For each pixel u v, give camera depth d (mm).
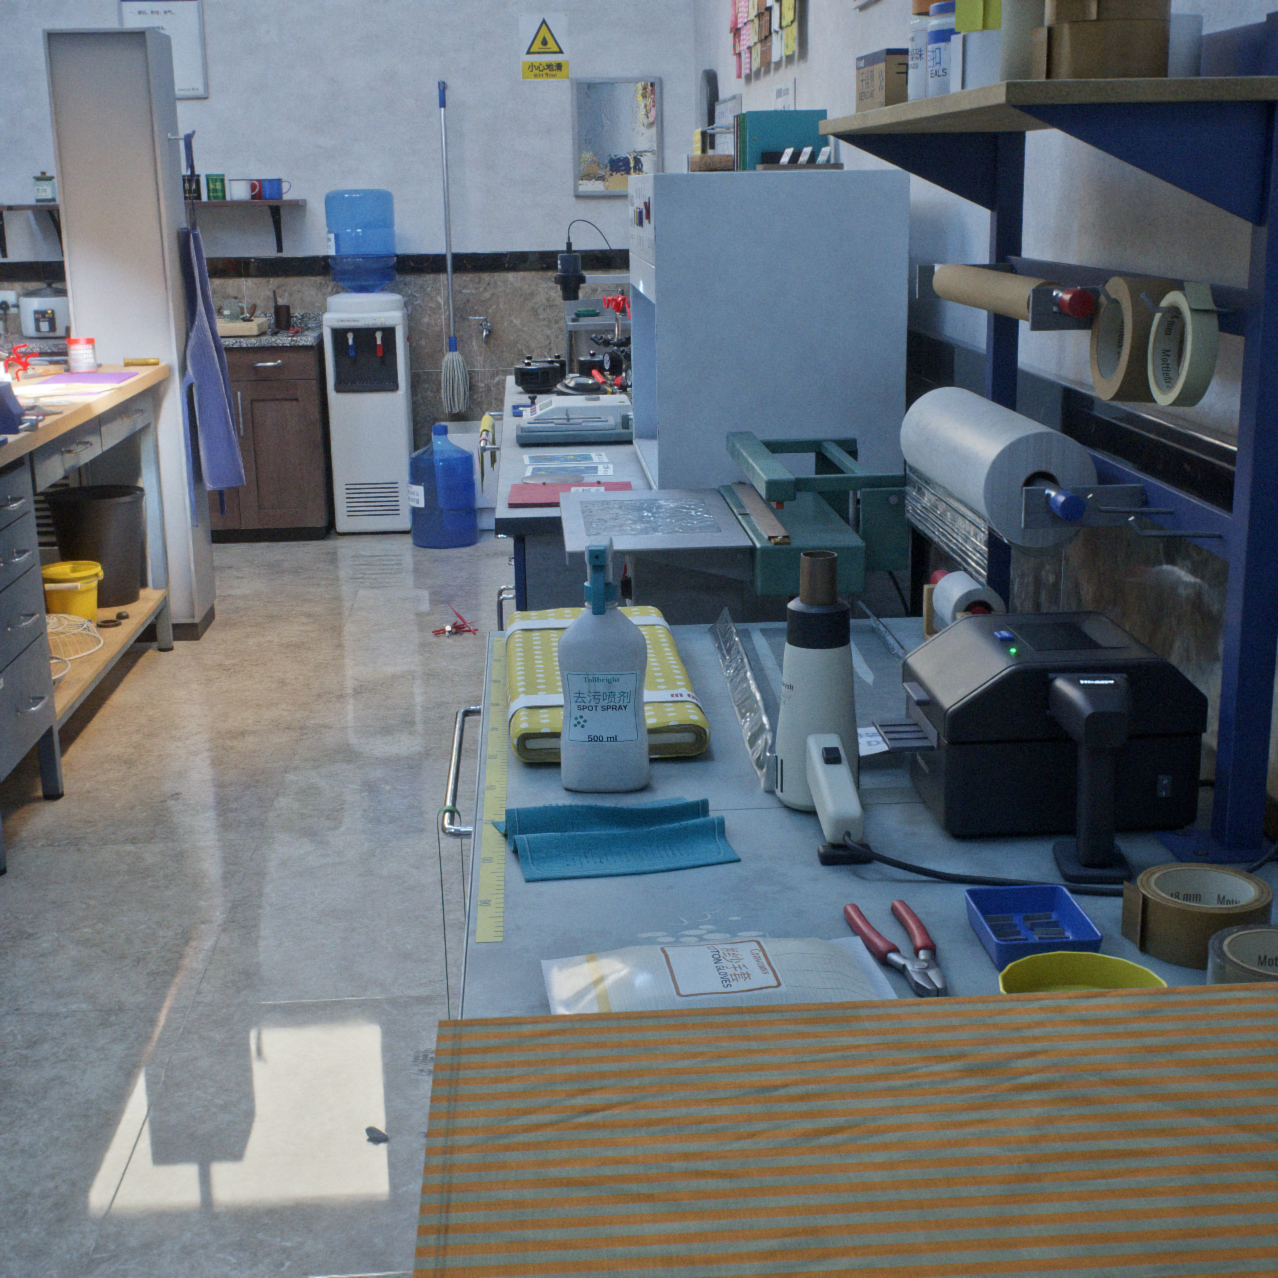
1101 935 1357
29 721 3812
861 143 2256
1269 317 1467
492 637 2402
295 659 5223
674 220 2900
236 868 3619
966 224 2831
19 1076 2782
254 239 7157
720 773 1832
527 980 1363
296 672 5082
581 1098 477
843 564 2466
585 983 1289
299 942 3258
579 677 1749
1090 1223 415
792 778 1702
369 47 7001
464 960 1403
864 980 1296
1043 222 2412
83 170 5098
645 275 3148
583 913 1486
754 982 1257
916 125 1923
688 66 7096
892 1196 428
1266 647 1539
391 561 6571
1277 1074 482
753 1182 435
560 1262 404
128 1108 2678
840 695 1682
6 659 3662
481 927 1461
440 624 5609
